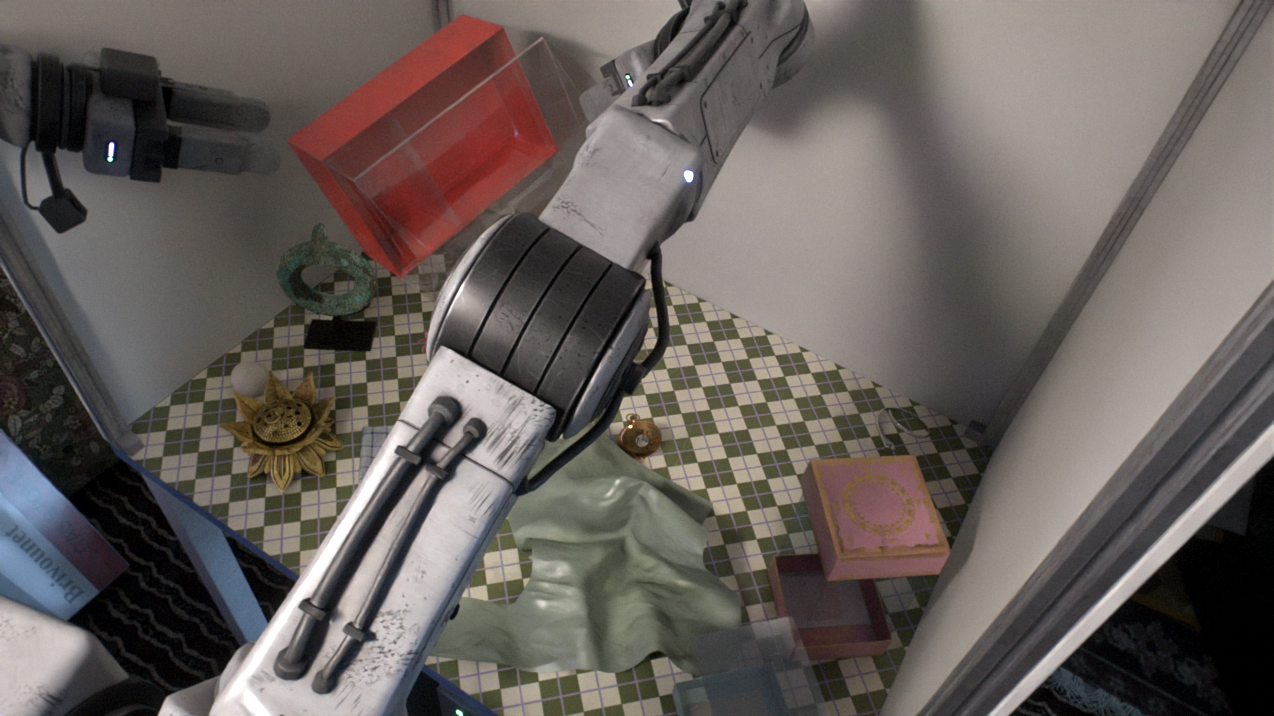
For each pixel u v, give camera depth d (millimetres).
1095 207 876
